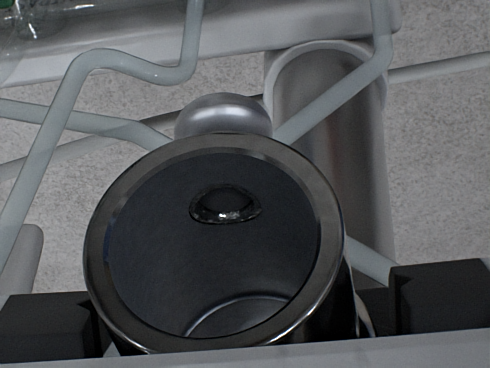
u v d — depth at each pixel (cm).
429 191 138.4
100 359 7.5
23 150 140.2
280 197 10.9
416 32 125.2
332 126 24.4
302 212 10.7
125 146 138.5
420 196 139.0
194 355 7.4
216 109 11.4
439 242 143.1
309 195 10.2
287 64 27.0
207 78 131.5
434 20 124.1
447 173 136.5
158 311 11.9
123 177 10.7
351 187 22.9
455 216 140.4
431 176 137.0
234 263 12.2
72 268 151.4
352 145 24.0
